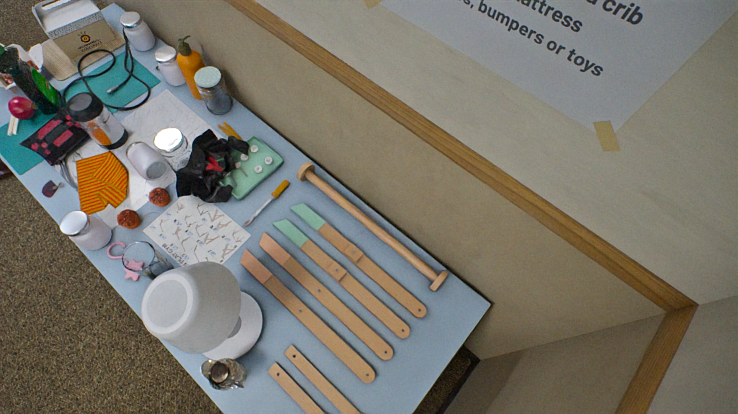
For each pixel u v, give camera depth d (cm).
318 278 115.8
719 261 55.2
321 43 85.3
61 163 130.3
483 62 59.2
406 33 66.0
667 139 48.4
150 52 153.1
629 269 67.4
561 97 54.2
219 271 84.8
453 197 91.9
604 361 76.6
